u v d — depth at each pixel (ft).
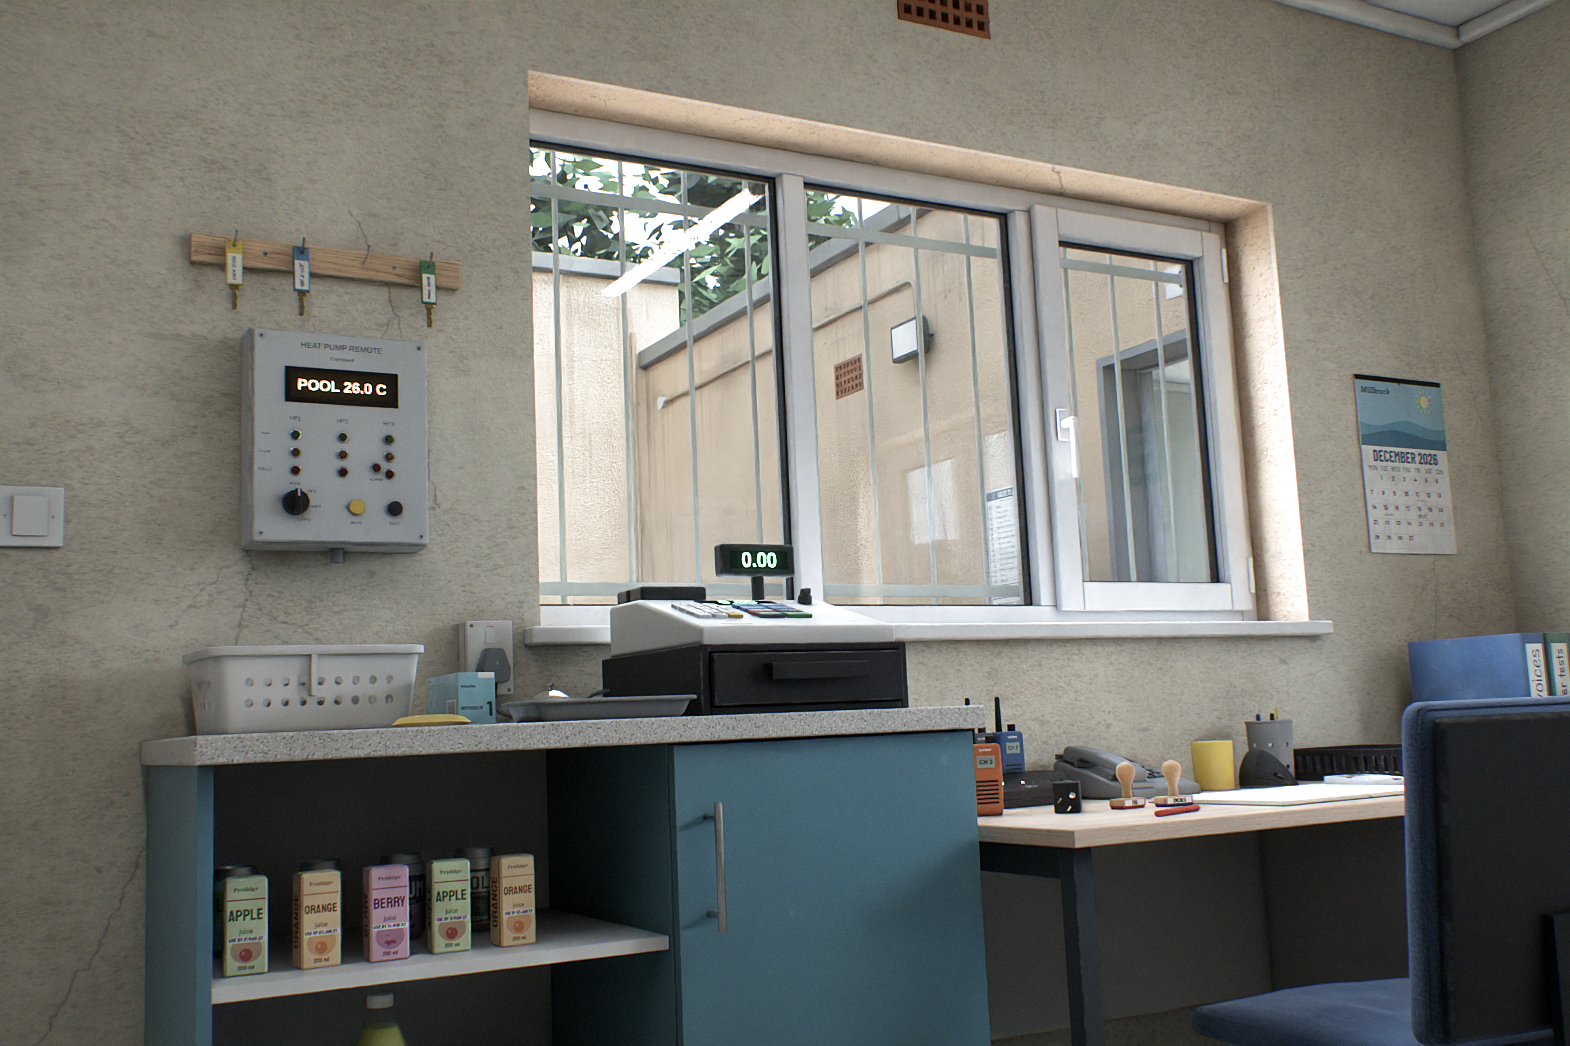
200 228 7.615
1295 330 11.412
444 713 6.827
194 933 5.738
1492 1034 6.189
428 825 7.708
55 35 7.407
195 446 7.458
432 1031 7.576
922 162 10.312
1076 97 10.652
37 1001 6.800
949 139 10.043
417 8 8.344
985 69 10.280
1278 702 10.790
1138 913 9.653
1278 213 11.500
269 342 7.420
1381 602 11.457
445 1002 7.627
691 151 9.620
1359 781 9.290
